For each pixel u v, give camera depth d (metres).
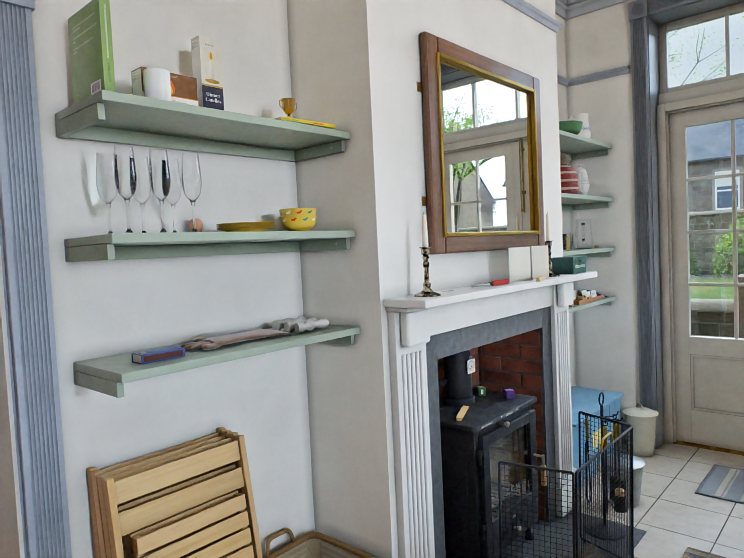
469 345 2.333
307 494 2.220
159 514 1.608
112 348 1.659
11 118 1.449
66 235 1.566
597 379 4.077
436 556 2.155
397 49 2.011
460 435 2.348
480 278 2.422
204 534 1.659
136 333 1.712
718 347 3.721
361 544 2.078
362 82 1.925
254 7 2.040
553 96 2.969
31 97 1.484
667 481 3.307
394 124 1.997
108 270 1.651
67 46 1.570
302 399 2.202
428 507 2.066
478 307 2.356
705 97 3.627
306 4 2.080
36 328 1.490
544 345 2.852
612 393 3.697
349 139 1.983
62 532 1.539
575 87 4.041
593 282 4.049
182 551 1.603
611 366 4.005
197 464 1.715
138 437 1.716
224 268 1.943
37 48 1.514
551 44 2.953
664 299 3.867
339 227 2.044
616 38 3.836
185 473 1.683
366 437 2.025
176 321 1.810
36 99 1.492
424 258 1.961
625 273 3.900
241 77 1.997
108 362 1.541
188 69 1.844
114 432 1.662
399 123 2.018
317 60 2.062
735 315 3.651
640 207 3.786
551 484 2.906
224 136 1.833
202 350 1.663
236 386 1.977
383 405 1.960
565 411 2.971
